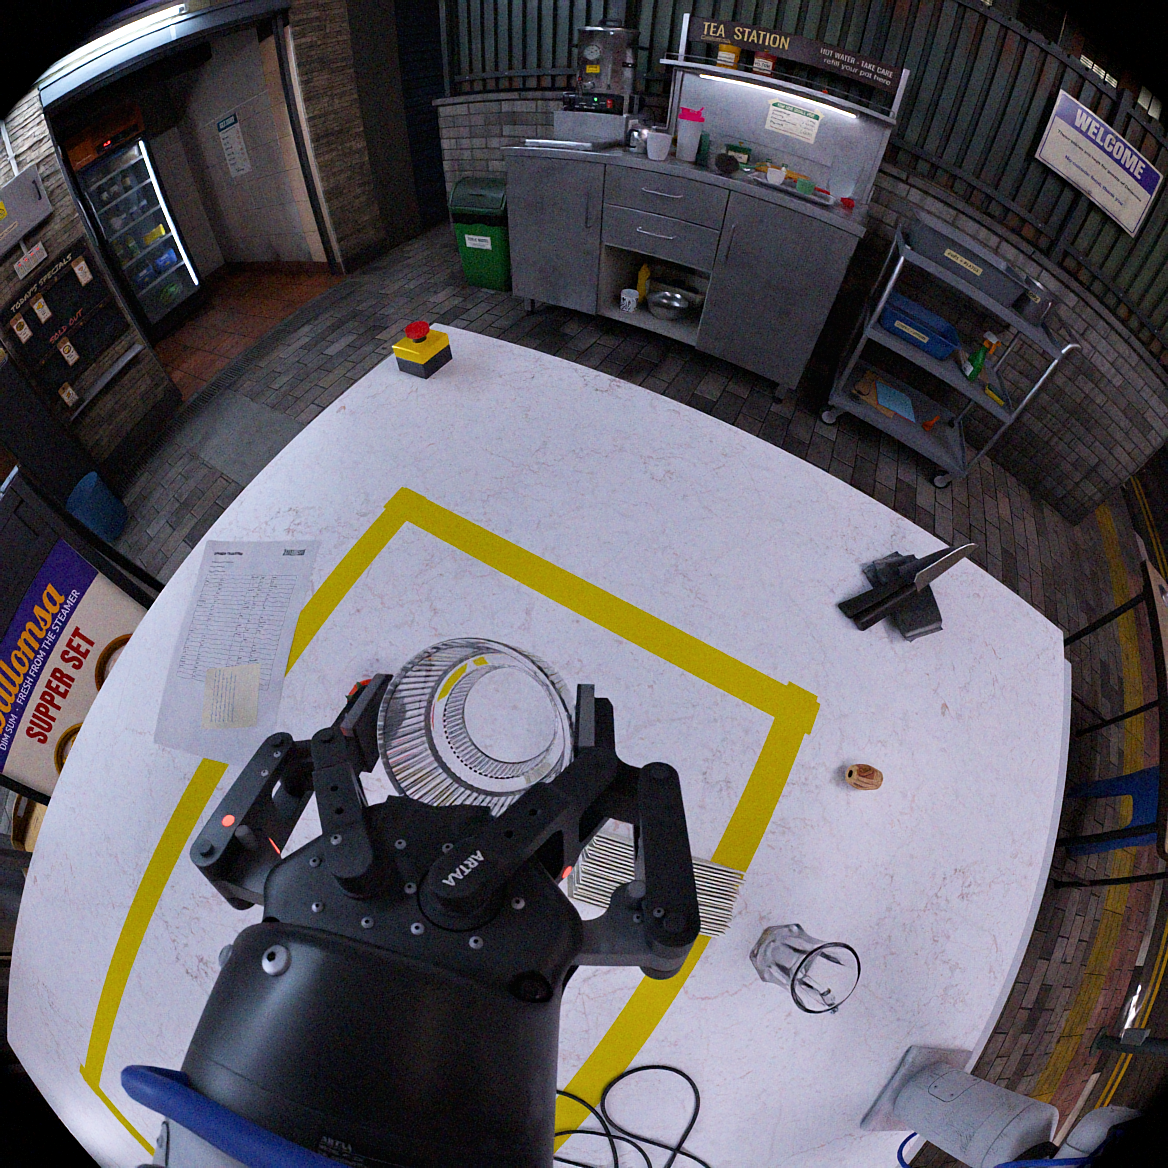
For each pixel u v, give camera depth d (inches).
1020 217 34.46
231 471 59.51
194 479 58.92
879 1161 6.93
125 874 11.91
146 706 15.98
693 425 25.13
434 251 96.10
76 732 19.68
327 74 43.09
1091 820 38.23
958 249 34.53
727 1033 11.89
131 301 68.07
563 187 51.19
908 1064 9.74
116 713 15.51
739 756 17.08
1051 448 58.85
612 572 20.51
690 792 16.42
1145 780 26.79
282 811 4.81
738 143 48.44
